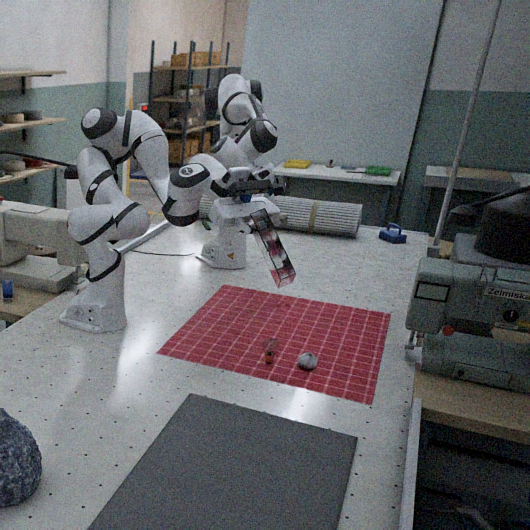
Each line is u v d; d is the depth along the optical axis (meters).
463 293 1.597
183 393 1.575
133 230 1.823
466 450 2.683
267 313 2.054
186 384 1.618
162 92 9.273
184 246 2.763
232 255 2.460
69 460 1.317
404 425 1.441
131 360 1.744
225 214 1.581
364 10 4.536
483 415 1.480
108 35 5.617
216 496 1.202
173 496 1.202
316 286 2.293
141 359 1.749
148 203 7.040
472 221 1.557
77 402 1.535
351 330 1.929
